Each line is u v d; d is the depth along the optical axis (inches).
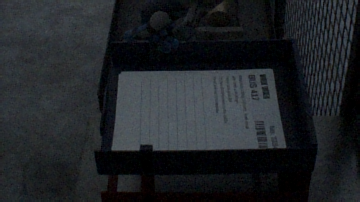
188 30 27.06
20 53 120.63
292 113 42.50
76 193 47.39
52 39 124.09
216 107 43.07
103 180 48.47
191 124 41.80
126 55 46.68
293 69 44.62
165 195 39.80
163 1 31.19
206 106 43.17
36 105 108.80
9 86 112.88
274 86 44.71
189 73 46.00
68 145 101.07
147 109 43.04
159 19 31.49
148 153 37.43
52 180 95.00
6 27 127.56
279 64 46.72
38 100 109.84
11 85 113.10
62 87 112.60
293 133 40.98
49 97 110.47
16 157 98.84
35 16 130.52
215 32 70.68
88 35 124.96
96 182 48.30
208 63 47.01
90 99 109.98
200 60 46.92
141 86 44.96
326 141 51.27
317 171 48.67
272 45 46.12
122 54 46.63
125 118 42.36
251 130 41.21
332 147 50.69
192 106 43.20
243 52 46.49
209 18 71.20
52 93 111.31
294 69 44.15
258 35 78.75
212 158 37.67
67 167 97.20
